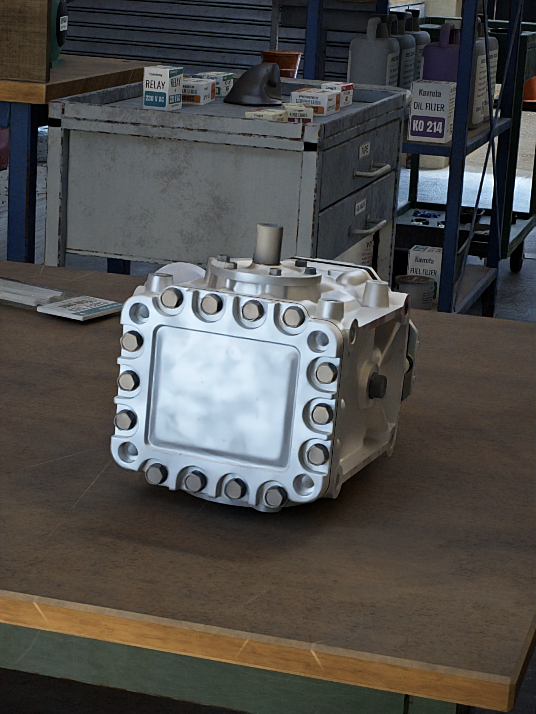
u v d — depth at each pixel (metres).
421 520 1.131
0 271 1.816
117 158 2.816
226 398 1.089
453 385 1.470
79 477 1.175
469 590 1.016
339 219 2.893
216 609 0.966
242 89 3.140
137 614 0.954
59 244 2.851
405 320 1.208
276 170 2.745
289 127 2.694
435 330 1.667
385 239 3.343
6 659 1.011
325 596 0.994
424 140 4.461
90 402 1.355
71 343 1.535
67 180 2.850
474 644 0.939
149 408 1.110
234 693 0.974
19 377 1.414
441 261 4.483
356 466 1.142
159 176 2.803
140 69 3.395
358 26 7.594
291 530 1.098
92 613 0.959
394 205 3.325
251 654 0.937
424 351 1.582
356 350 1.142
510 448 1.300
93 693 2.616
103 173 2.829
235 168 2.763
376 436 1.217
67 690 2.621
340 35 8.682
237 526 1.099
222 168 2.769
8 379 1.407
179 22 8.903
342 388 1.081
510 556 1.075
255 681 0.968
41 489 1.147
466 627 0.962
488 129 4.822
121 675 0.991
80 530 1.076
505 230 5.364
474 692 0.905
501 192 5.215
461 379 1.491
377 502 1.161
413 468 1.238
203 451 1.101
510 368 1.539
